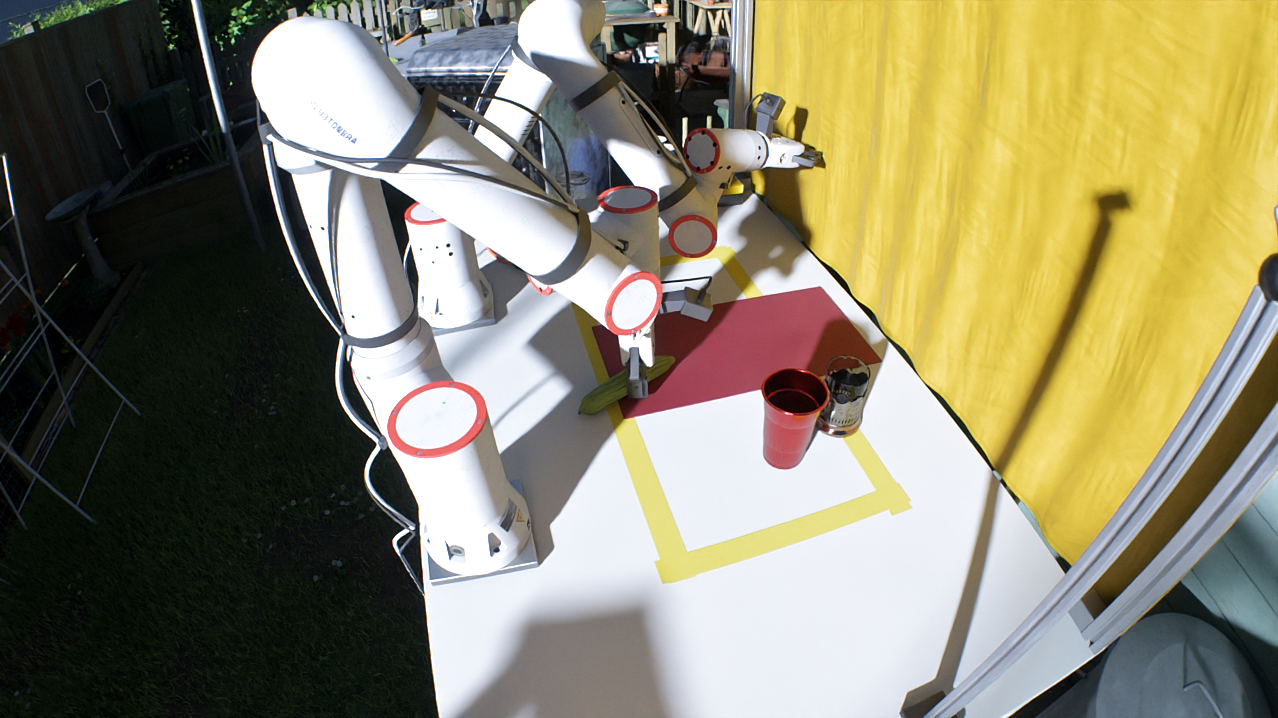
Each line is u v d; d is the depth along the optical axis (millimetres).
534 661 666
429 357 729
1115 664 770
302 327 2507
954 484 847
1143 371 556
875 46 940
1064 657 609
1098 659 1150
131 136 3681
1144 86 464
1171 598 933
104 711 1088
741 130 1059
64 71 2658
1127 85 486
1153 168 487
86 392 2175
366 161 438
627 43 4104
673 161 957
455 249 1058
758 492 856
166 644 1321
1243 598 741
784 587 739
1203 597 844
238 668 1311
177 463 1845
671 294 915
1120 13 458
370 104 412
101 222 2797
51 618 1286
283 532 1686
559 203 584
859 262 1167
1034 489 783
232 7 4988
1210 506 432
